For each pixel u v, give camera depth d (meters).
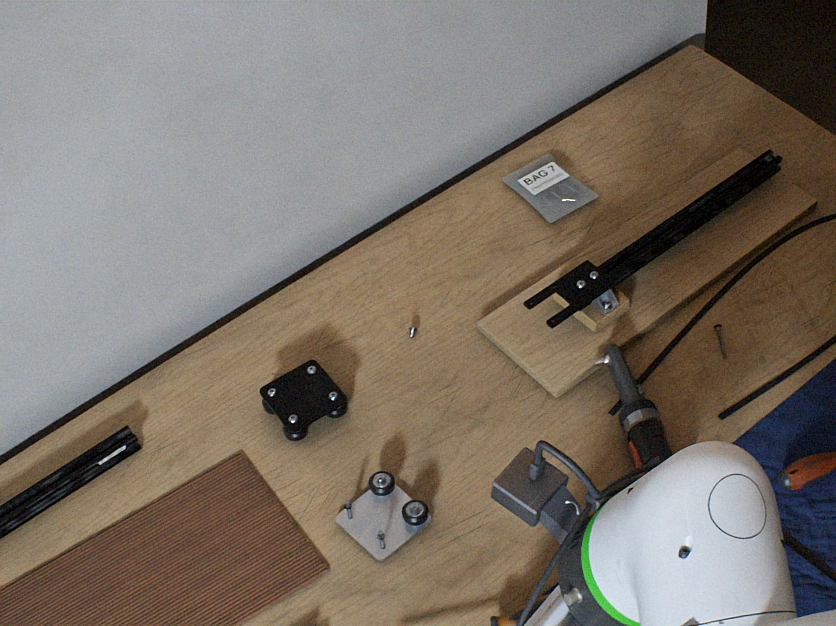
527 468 0.987
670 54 1.649
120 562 1.187
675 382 1.276
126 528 1.212
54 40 1.064
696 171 1.471
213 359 1.345
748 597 0.794
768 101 1.544
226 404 1.305
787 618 0.801
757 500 0.825
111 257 1.247
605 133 1.525
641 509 0.846
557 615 0.985
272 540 1.192
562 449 1.236
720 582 0.798
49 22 1.050
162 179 1.233
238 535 1.198
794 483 1.162
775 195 1.419
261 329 1.367
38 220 1.163
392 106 1.379
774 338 1.301
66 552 1.198
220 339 1.363
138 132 1.181
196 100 1.204
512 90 1.489
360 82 1.328
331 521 1.204
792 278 1.353
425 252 1.421
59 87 1.095
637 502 0.854
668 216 1.410
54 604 1.161
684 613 0.801
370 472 1.237
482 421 1.266
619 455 1.225
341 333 1.354
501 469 1.227
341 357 1.333
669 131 1.520
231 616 1.142
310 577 1.163
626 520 0.863
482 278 1.389
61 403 1.314
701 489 0.821
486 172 1.496
